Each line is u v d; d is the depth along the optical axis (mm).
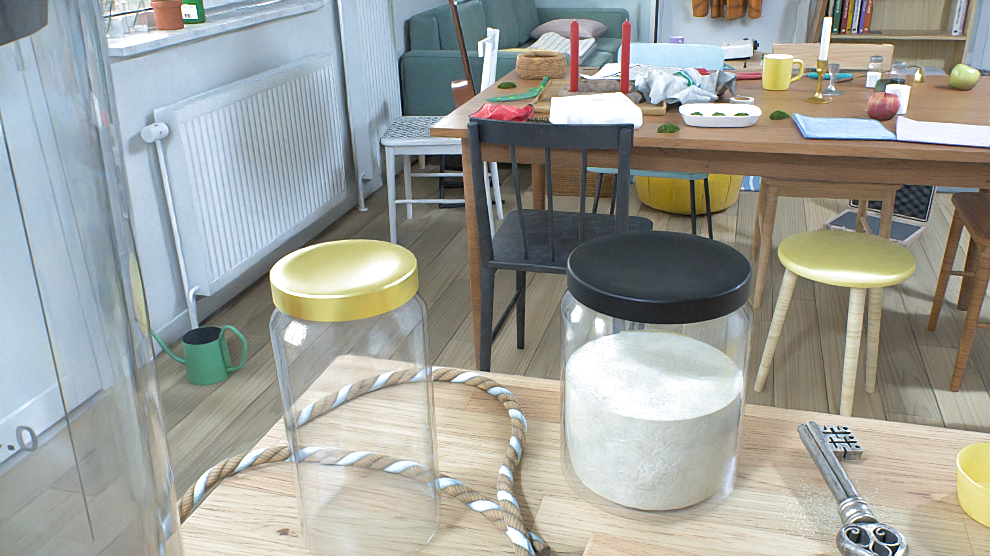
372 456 580
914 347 2540
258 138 2892
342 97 3690
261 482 574
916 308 2777
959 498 531
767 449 593
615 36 5600
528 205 3826
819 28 4988
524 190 4028
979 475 549
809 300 2857
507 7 4975
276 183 3028
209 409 2326
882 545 485
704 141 1971
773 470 571
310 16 3363
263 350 2630
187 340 2477
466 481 569
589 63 4696
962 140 1878
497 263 2080
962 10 4955
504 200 3847
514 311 2836
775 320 2227
